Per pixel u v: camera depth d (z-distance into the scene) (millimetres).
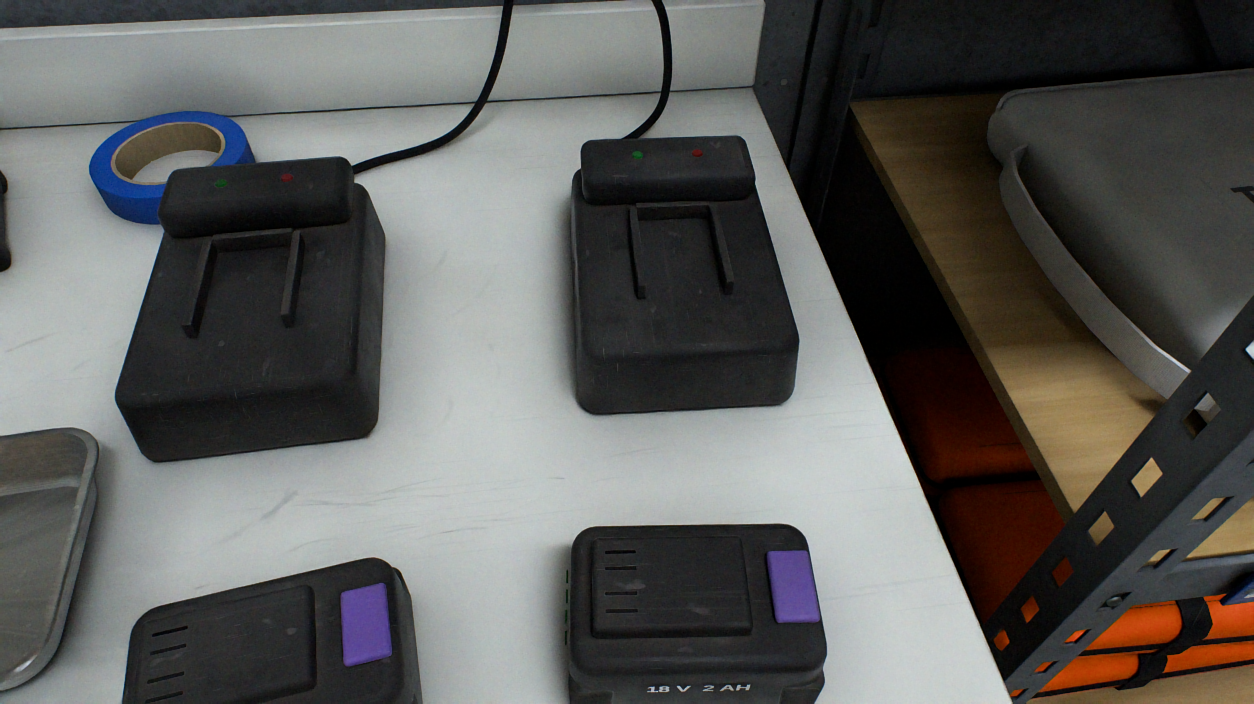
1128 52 821
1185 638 694
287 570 435
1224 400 357
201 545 443
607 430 498
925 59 797
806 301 573
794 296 576
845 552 447
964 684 402
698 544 381
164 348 463
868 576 438
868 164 884
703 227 540
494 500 465
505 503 463
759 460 485
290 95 699
